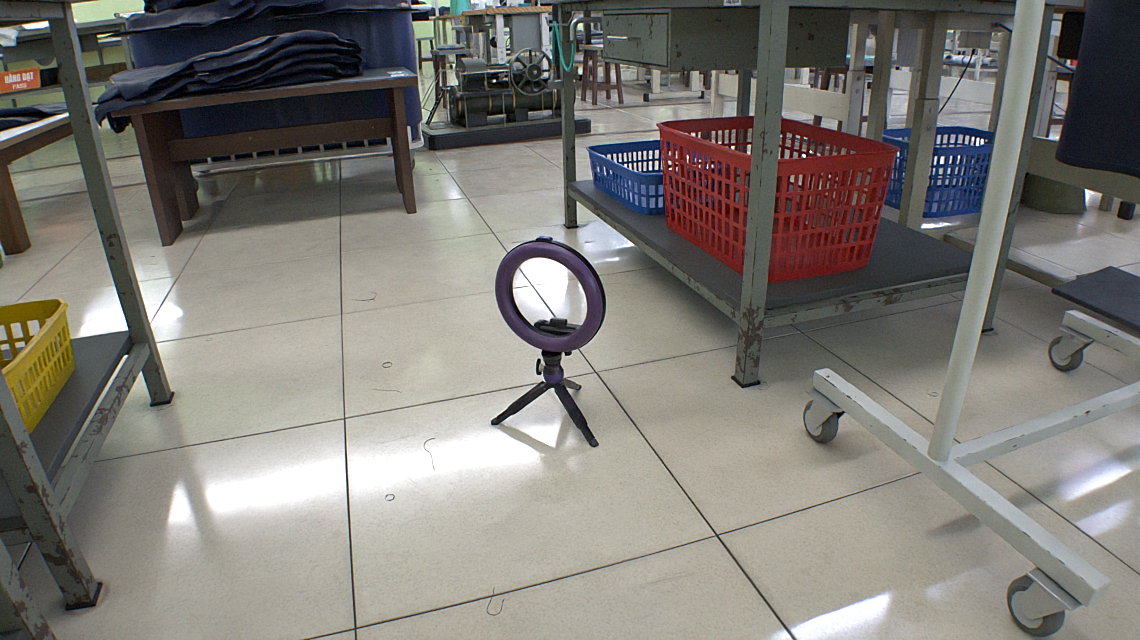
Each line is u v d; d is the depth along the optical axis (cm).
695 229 167.7
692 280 143.8
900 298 134.3
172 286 188.4
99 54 712.5
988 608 77.4
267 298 177.1
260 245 220.2
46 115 284.7
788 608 80.1
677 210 162.6
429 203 261.0
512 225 230.5
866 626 76.7
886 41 175.9
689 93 538.0
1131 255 190.9
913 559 86.1
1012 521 73.8
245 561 89.3
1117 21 90.5
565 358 141.9
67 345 106.1
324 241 221.3
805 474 104.1
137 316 120.1
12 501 76.0
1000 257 139.2
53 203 297.6
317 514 98.5
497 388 131.3
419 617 80.8
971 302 76.0
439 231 226.8
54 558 76.6
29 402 90.3
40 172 379.8
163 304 175.7
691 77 534.3
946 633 74.7
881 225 168.9
